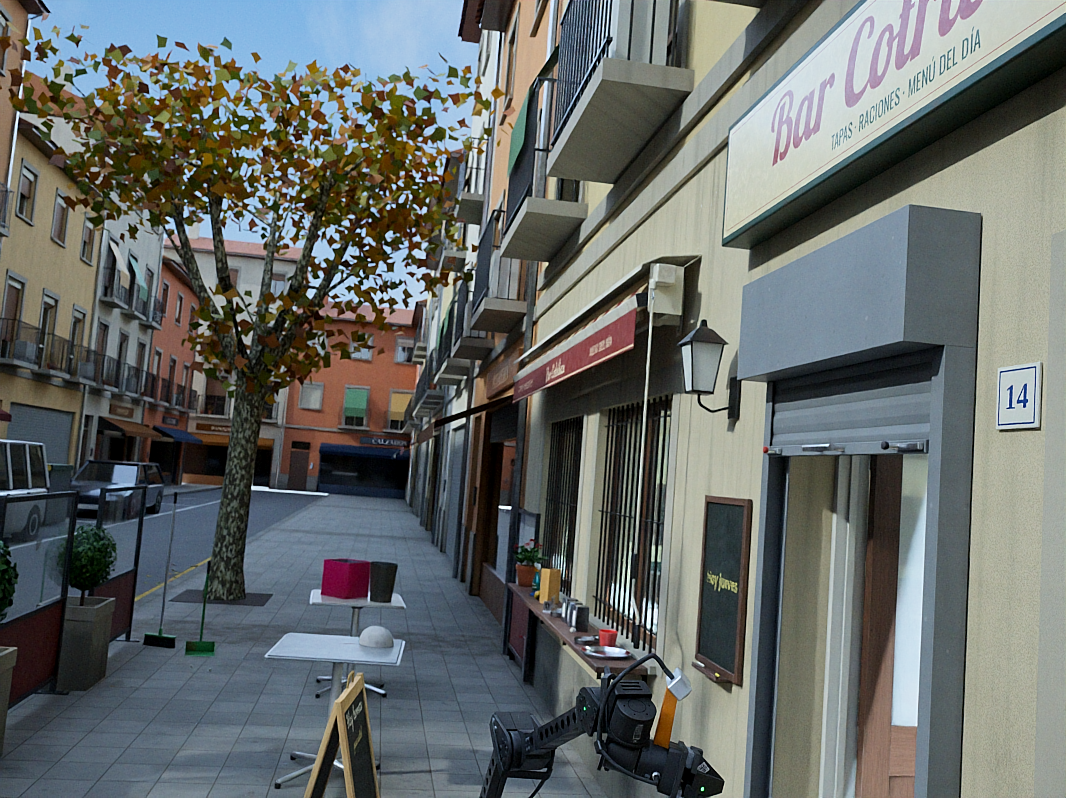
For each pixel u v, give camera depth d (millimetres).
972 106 2426
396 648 5647
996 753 2209
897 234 2458
